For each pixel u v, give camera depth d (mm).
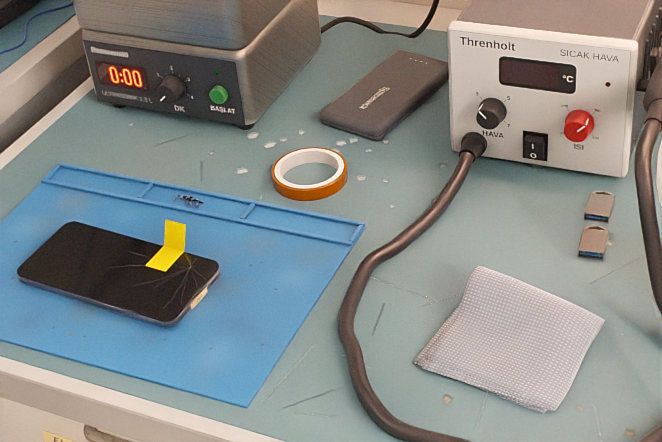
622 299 830
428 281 866
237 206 960
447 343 801
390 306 847
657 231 784
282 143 1035
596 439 729
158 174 1014
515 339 794
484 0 948
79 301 880
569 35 884
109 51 1054
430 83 1068
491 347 793
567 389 759
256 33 1006
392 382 785
